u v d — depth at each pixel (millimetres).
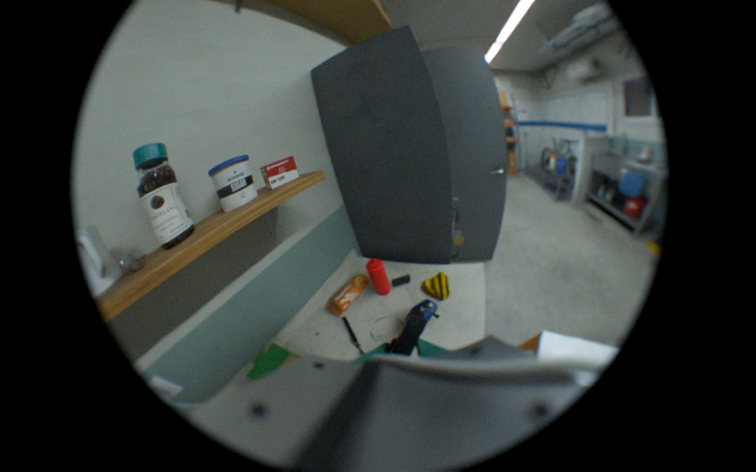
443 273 457
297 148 496
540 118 2085
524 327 363
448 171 460
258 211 194
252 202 211
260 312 265
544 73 1311
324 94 543
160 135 94
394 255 692
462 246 1320
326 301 477
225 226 140
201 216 198
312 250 513
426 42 1548
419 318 89
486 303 774
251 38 245
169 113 104
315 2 330
